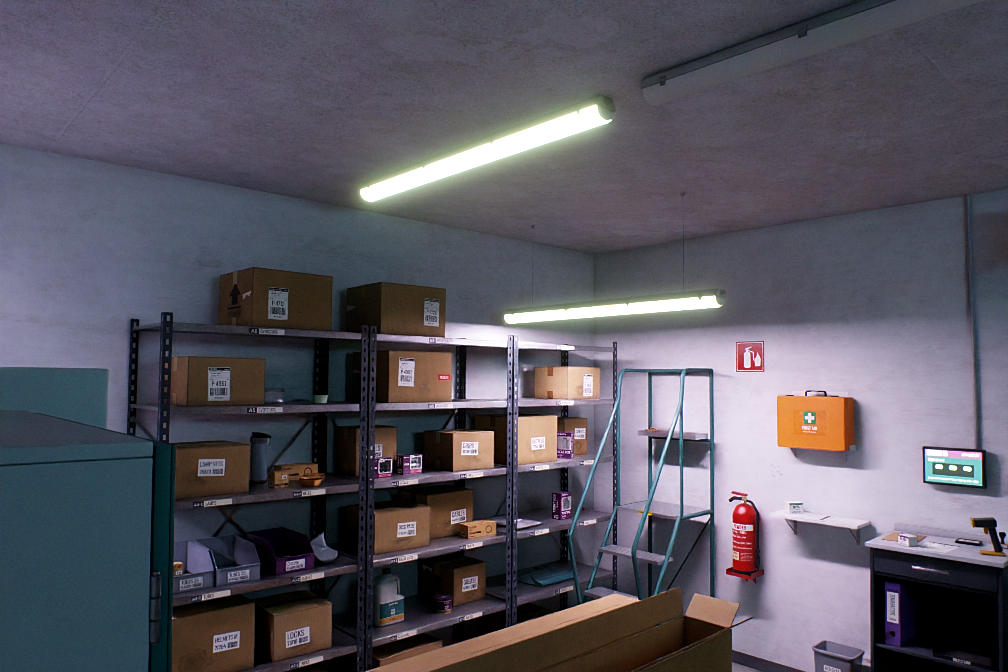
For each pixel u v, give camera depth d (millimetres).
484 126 2798
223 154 3156
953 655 3379
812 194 3757
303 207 3950
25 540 464
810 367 4312
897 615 3526
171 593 529
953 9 1692
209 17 1941
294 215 3911
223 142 2994
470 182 3600
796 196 3803
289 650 3307
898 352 3941
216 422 3575
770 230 4545
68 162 3160
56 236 3118
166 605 526
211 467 3116
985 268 3639
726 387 4727
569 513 4745
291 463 3842
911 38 2019
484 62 2227
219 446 3147
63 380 1041
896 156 3096
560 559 5226
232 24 1982
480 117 2701
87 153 3131
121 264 3300
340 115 2685
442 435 4125
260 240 3772
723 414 4734
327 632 3436
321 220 4023
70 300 3148
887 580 3603
